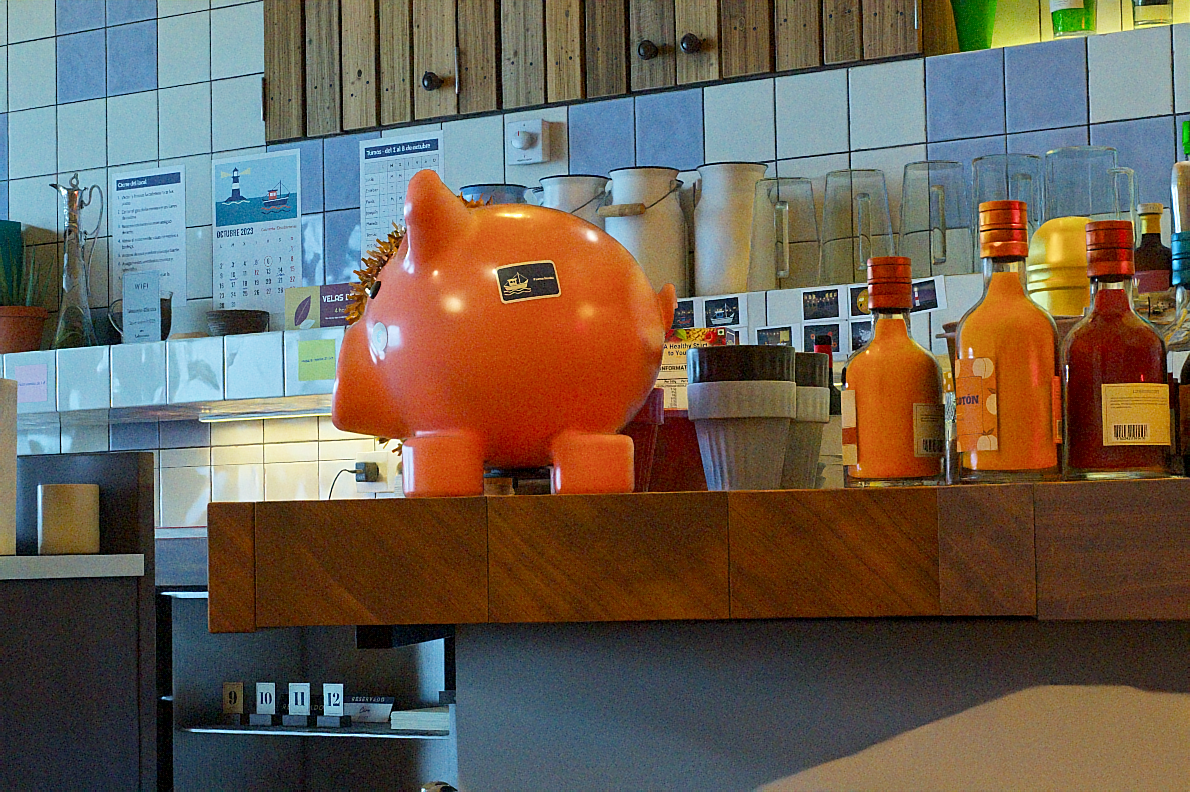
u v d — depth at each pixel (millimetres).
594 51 4958
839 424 3836
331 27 5321
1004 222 1787
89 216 5698
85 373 5269
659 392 2090
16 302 5572
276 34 5401
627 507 1789
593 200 4689
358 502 1810
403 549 1805
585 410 1882
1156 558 1677
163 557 5092
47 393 5327
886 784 1879
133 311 5354
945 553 1760
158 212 5583
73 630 4120
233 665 5295
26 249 5803
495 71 5086
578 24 4979
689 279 4781
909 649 1873
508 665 2069
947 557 1759
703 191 4594
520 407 1864
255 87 5444
